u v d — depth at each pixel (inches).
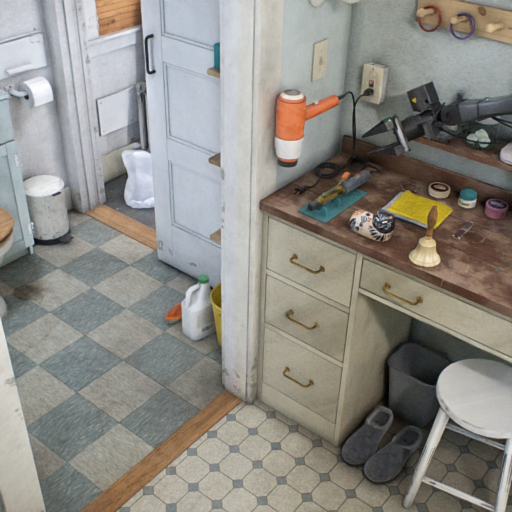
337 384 90.44
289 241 84.58
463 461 94.79
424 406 96.00
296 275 86.39
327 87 87.85
